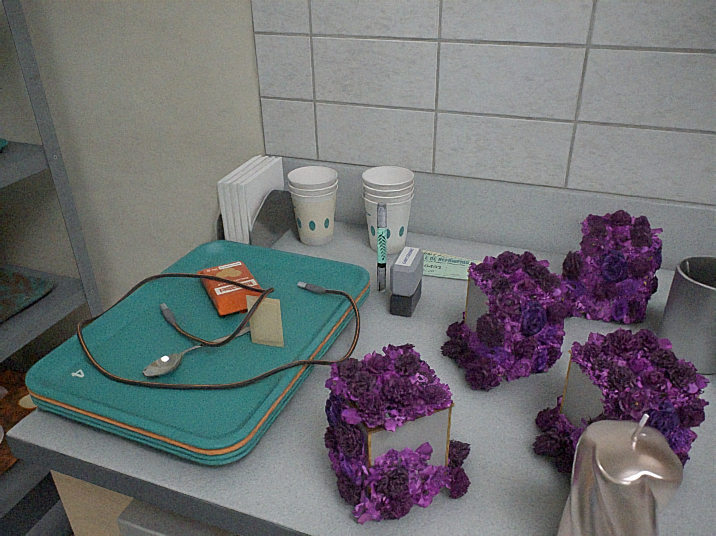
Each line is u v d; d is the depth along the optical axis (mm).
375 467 504
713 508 532
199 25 997
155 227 1247
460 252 950
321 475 572
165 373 655
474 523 523
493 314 636
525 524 522
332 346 746
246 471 578
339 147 1003
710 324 654
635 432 417
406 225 938
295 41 945
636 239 728
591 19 788
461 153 934
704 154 814
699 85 778
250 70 1002
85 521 706
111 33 1065
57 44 1118
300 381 660
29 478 1209
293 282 834
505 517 528
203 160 1123
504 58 847
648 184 857
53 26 1102
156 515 609
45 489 1543
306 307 779
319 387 681
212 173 1130
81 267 1242
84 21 1074
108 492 655
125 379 654
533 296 650
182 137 1116
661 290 842
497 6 819
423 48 880
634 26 773
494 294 655
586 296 772
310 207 938
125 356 698
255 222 911
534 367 680
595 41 797
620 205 873
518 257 713
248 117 1046
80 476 612
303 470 578
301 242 991
